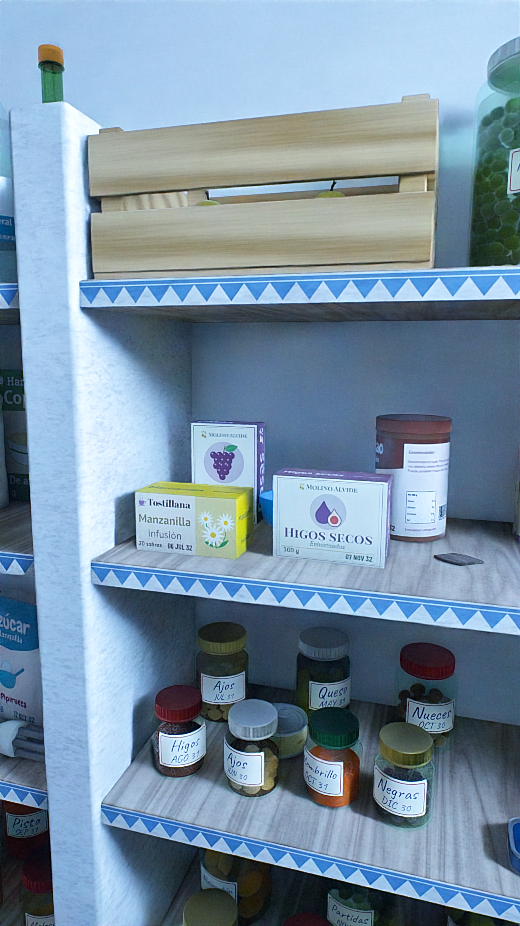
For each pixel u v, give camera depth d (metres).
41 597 0.713
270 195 0.853
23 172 0.636
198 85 0.896
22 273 0.654
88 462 0.685
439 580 0.637
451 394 0.865
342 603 0.620
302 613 0.979
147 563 0.684
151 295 0.626
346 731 0.728
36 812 1.042
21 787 0.777
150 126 0.926
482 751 0.846
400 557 0.709
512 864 0.650
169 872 0.973
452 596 0.594
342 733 0.724
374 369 0.890
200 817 0.722
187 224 0.617
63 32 0.939
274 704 0.893
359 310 0.672
